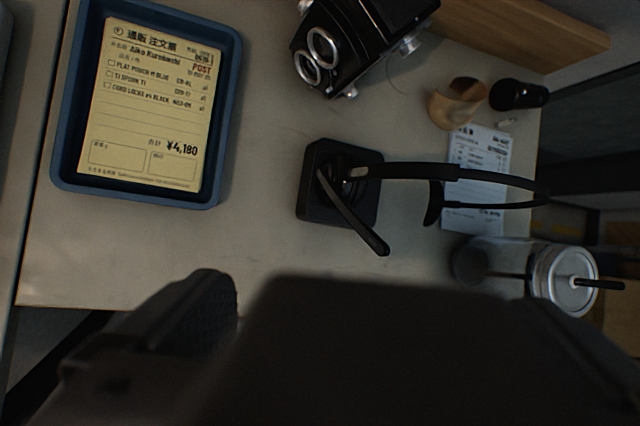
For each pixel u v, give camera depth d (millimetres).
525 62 512
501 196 503
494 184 500
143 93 344
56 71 336
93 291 337
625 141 1190
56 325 1040
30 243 321
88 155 326
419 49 466
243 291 384
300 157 408
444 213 469
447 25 452
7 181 316
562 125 1127
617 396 67
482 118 499
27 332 1016
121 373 58
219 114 371
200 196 366
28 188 321
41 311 1028
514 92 467
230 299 122
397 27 291
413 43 342
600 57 527
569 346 81
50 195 326
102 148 330
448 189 473
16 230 317
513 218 516
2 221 314
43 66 326
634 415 53
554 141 1277
